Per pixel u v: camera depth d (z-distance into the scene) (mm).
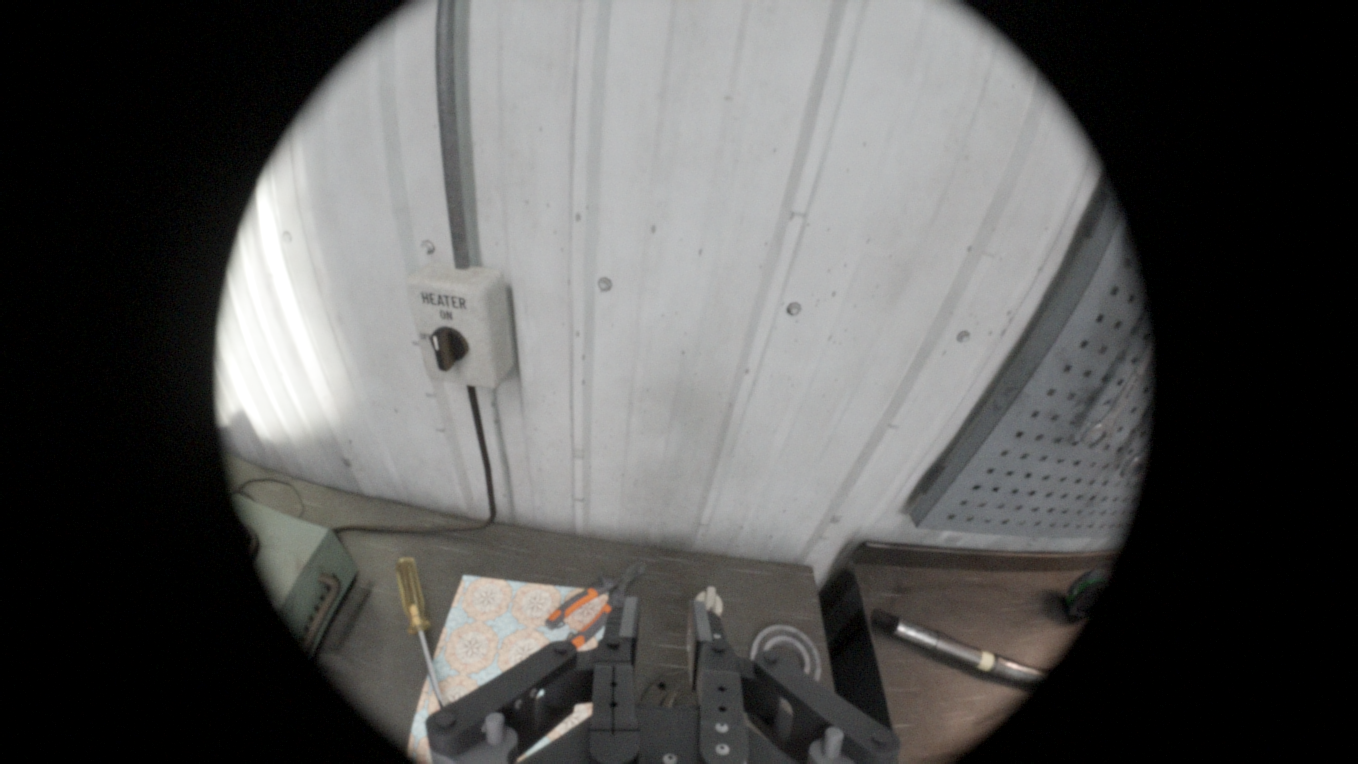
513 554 675
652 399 595
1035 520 632
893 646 596
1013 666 541
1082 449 533
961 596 680
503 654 542
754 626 639
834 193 420
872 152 393
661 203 433
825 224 439
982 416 578
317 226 461
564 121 392
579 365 544
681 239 458
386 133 386
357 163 416
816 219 437
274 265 478
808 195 406
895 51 338
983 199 409
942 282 468
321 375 602
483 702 103
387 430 669
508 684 113
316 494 683
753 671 137
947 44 327
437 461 706
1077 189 384
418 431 664
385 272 497
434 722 90
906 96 357
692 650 158
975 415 582
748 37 339
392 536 655
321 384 607
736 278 481
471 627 563
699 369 560
